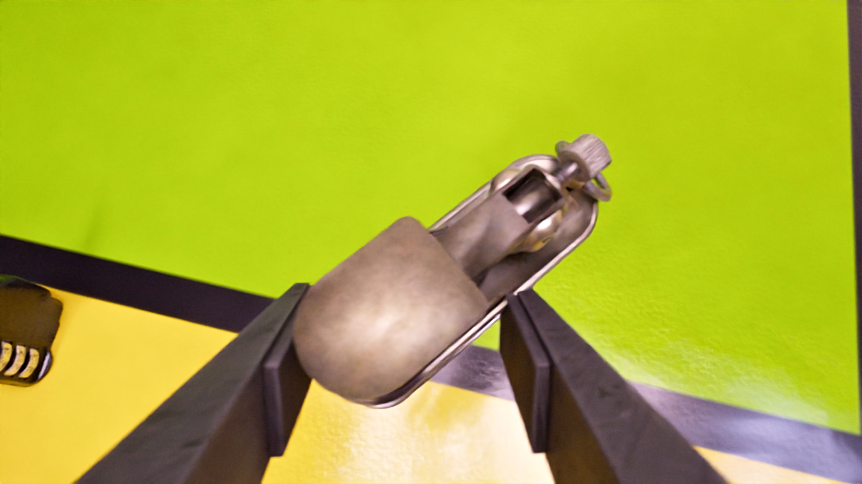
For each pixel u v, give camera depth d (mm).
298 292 95
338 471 234
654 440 53
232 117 302
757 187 273
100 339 259
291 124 299
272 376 70
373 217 276
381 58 312
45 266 274
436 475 231
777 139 283
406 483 231
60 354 258
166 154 295
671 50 306
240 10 330
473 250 80
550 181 84
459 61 309
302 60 314
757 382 240
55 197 289
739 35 307
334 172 287
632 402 60
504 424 238
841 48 301
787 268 258
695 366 243
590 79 301
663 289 256
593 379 65
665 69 301
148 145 298
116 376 253
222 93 308
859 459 227
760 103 291
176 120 303
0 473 239
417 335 74
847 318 248
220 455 55
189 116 304
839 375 239
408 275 76
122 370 254
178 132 300
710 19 312
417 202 278
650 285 257
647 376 242
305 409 244
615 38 310
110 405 248
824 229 264
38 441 244
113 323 262
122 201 286
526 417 77
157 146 297
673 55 304
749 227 266
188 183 288
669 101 294
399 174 285
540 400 72
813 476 225
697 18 313
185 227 279
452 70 307
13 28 333
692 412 236
